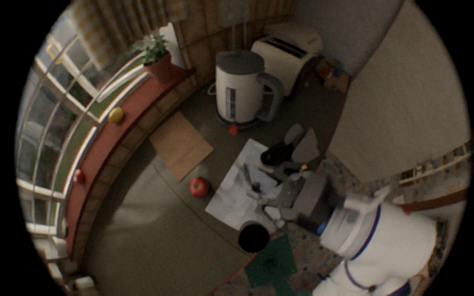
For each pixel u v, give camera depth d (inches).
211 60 18.48
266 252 41.53
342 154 50.60
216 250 13.21
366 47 16.06
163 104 16.96
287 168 9.58
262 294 34.39
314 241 43.06
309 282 35.69
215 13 11.22
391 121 22.42
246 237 13.36
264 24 19.40
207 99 20.13
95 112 63.10
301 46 18.45
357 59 20.89
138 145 17.07
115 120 12.00
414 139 16.61
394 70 12.85
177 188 15.51
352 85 26.97
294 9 19.92
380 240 2.79
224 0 9.14
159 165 16.35
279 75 17.45
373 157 36.63
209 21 11.87
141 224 13.38
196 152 17.01
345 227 4.30
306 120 19.53
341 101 21.87
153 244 12.62
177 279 11.09
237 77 10.79
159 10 5.22
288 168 9.51
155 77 13.78
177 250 12.76
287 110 19.95
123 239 12.01
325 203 4.13
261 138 18.15
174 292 10.06
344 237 4.23
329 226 5.14
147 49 10.70
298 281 36.38
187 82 18.00
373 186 50.88
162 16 5.94
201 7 9.13
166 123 18.34
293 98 19.98
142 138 17.11
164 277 10.90
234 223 14.47
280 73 17.03
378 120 26.62
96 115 61.96
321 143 18.32
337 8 12.76
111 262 9.64
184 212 14.58
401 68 10.59
